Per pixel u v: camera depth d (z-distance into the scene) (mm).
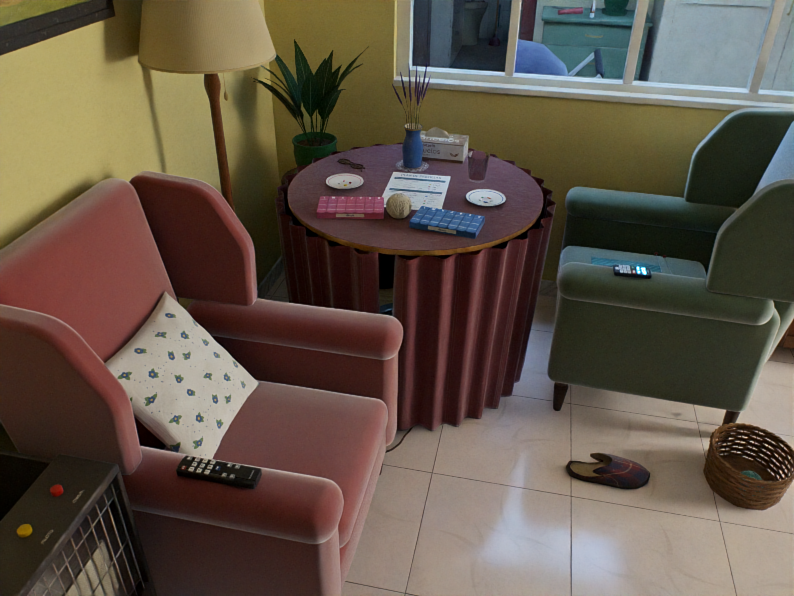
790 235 1934
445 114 2833
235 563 1508
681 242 2676
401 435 2401
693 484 2229
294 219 2576
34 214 1613
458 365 2247
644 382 2305
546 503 2156
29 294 1430
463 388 2309
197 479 1433
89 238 1606
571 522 2095
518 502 2158
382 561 1971
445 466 2281
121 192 1745
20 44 1473
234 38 1787
